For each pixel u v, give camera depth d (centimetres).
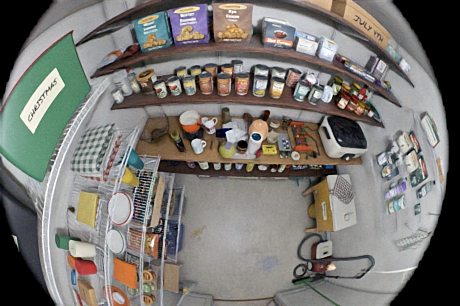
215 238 156.0
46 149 17.7
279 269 129.0
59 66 15.6
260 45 50.6
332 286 79.3
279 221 163.2
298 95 73.4
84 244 29.1
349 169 125.1
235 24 44.6
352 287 51.0
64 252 25.8
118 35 58.8
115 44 64.5
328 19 43.0
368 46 42.9
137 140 121.9
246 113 127.9
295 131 116.2
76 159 43.7
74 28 22.1
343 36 48.6
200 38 50.9
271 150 110.6
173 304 79.8
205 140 120.5
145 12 49.4
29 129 9.6
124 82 75.5
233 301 108.2
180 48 50.6
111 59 52.6
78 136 53.5
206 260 141.0
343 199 103.3
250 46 49.2
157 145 119.4
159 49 53.6
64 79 20.1
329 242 121.7
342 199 103.9
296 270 124.6
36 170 13.1
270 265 133.4
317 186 141.0
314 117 125.0
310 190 158.4
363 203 92.3
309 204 170.9
